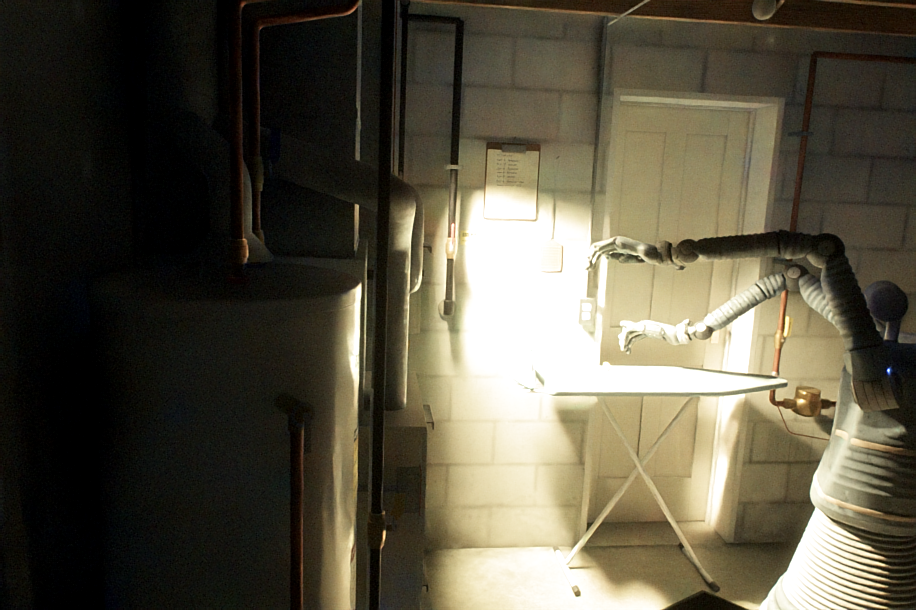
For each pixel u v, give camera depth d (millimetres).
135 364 1201
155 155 1544
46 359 1251
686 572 3119
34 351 1206
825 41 3012
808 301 2801
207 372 1189
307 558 1336
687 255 2374
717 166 3285
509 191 2968
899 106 3101
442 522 3205
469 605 2813
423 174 2920
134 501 1251
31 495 1206
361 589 1931
